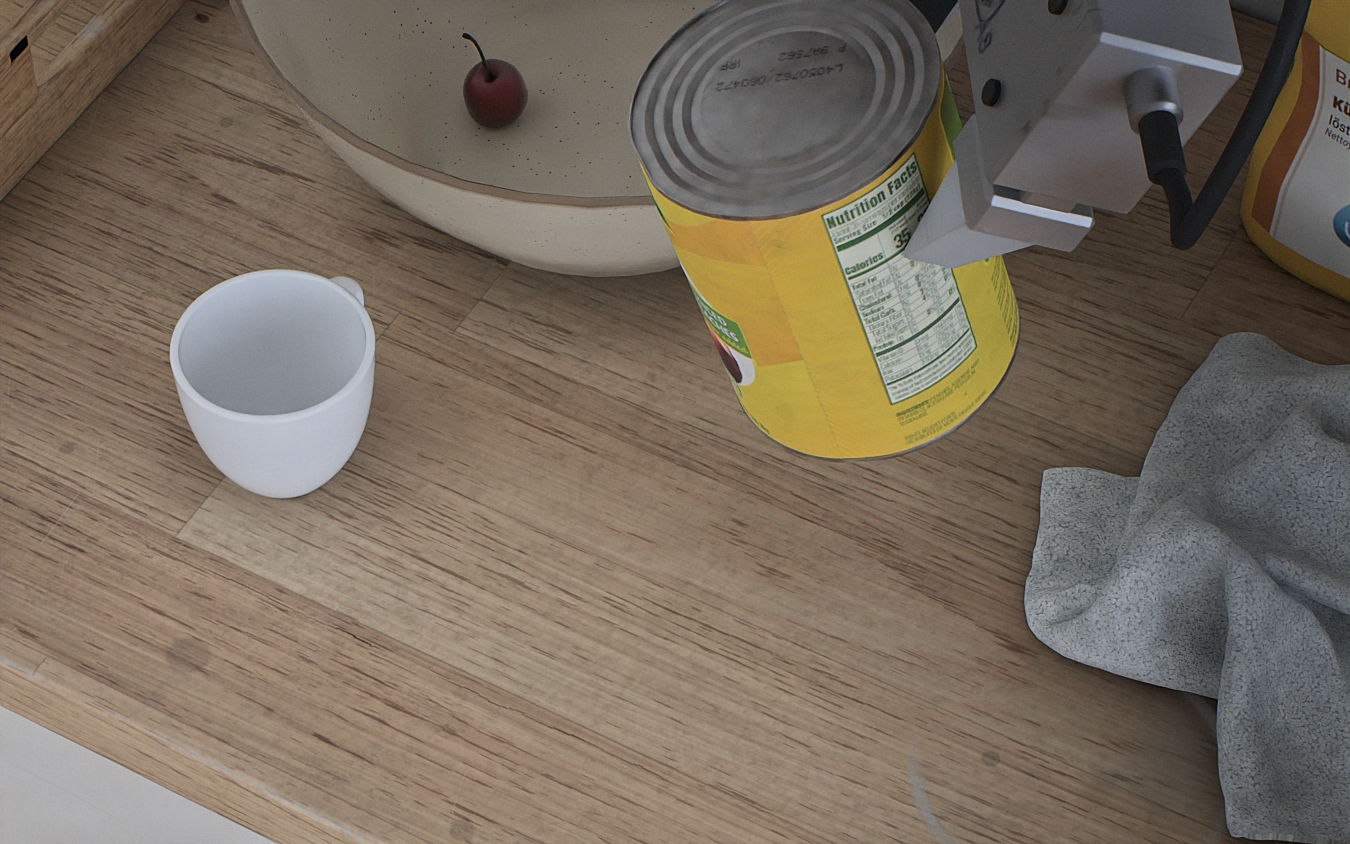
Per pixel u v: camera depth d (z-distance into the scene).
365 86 1.140
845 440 0.850
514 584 1.049
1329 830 0.968
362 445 1.087
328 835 1.007
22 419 1.104
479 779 1.006
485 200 1.018
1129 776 0.990
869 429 0.844
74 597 1.058
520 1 1.185
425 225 1.142
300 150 1.168
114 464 1.090
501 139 1.153
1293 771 0.979
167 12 1.206
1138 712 1.003
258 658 1.039
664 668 1.026
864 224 0.783
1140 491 1.034
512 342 1.108
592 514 1.063
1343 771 0.980
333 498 1.074
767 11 0.813
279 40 1.093
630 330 1.108
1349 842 0.965
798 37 0.804
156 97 1.188
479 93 1.143
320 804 1.005
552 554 1.055
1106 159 0.723
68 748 1.084
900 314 0.811
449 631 1.040
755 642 1.029
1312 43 1.028
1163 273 1.105
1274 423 1.038
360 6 1.150
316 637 1.042
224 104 1.184
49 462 1.092
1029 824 0.983
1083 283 1.105
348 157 1.056
